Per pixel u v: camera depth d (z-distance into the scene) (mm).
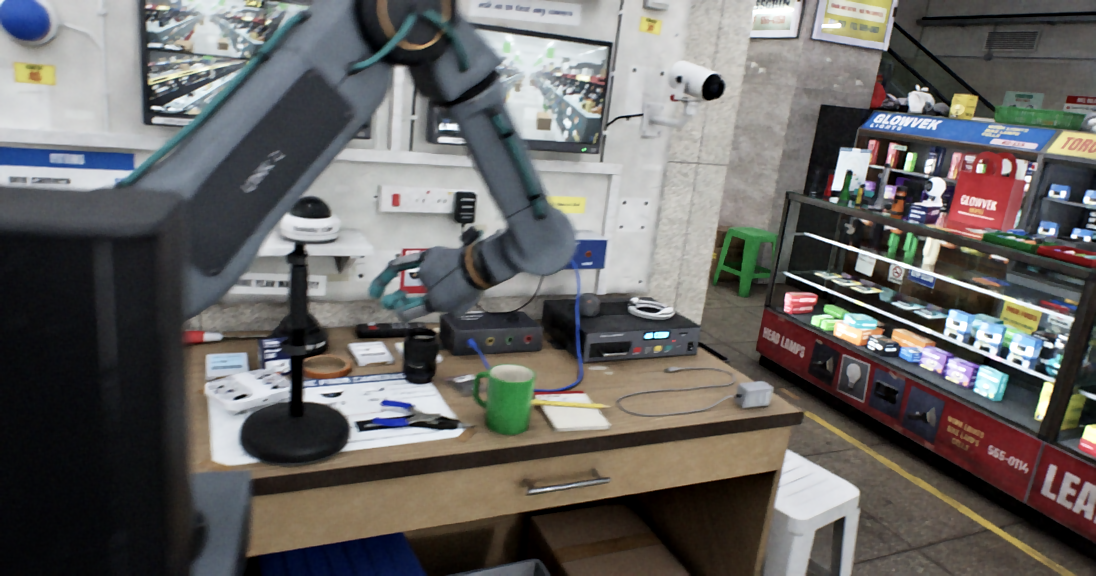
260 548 1036
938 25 12700
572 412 1287
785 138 5410
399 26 625
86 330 323
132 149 1337
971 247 2822
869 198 3627
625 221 1818
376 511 1096
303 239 1380
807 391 3648
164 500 372
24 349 319
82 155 1308
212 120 601
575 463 1227
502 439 1182
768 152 5567
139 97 1319
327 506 1061
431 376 1350
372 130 1503
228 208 584
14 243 306
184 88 1282
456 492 1146
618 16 1656
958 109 4631
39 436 331
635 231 1838
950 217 3285
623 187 1787
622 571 1675
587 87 1597
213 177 571
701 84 1552
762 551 1519
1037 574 2350
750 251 5223
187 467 417
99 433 337
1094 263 2468
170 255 357
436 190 1564
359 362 1396
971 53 12158
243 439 1055
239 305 1510
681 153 1851
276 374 1250
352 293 1583
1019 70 11442
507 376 1248
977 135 4389
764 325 3881
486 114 728
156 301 344
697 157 1874
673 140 1830
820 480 1878
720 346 4178
